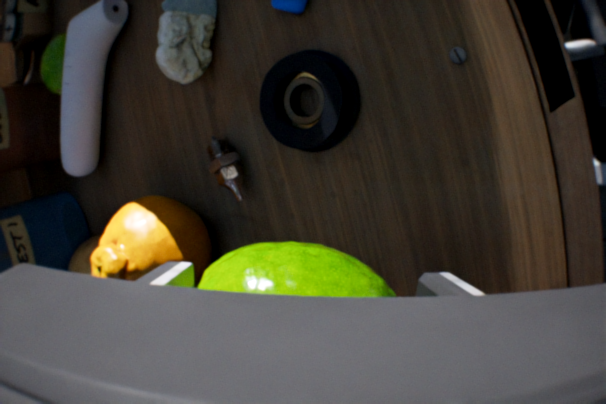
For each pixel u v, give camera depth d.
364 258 0.201
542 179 0.149
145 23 0.250
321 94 0.184
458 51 0.155
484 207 0.165
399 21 0.166
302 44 0.193
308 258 0.094
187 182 0.256
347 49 0.182
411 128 0.175
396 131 0.179
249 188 0.229
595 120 0.655
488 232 0.166
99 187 0.320
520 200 0.156
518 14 0.138
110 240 0.208
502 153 0.156
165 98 0.252
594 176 0.136
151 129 0.265
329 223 0.207
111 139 0.296
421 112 0.171
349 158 0.194
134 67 0.264
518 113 0.149
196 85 0.235
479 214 0.167
